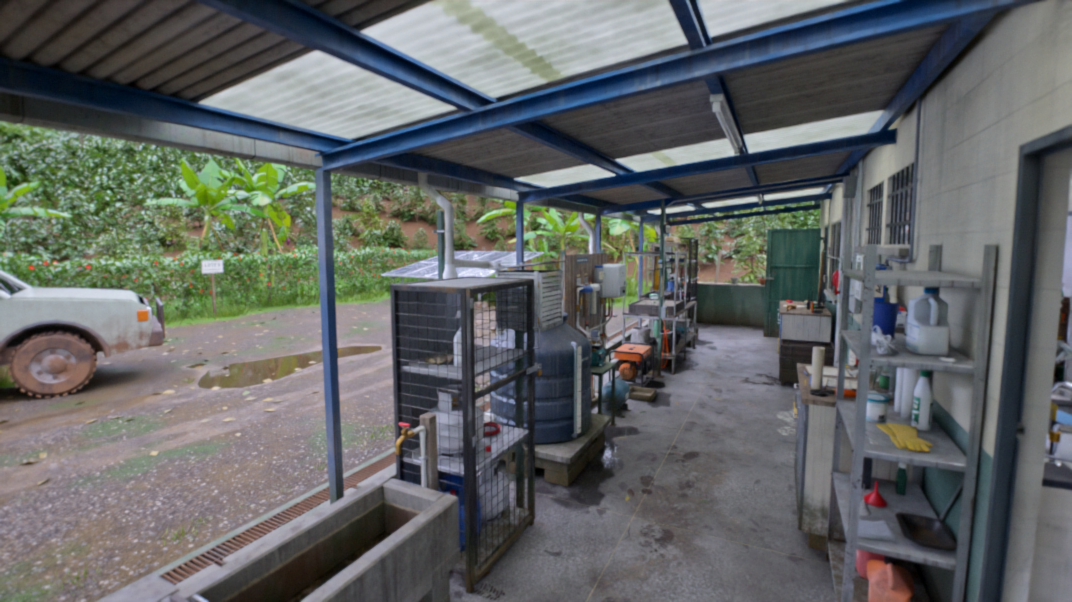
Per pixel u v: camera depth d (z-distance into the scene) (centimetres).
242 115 220.3
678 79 176.9
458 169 378.4
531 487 294.0
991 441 167.6
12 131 4436.5
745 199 845.8
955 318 208.4
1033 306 157.9
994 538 164.4
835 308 646.1
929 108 256.4
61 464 379.9
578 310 444.5
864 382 190.3
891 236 346.1
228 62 171.2
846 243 536.0
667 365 700.7
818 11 177.1
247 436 441.5
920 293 262.2
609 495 336.9
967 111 202.1
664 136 346.5
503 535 273.8
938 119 240.7
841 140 349.2
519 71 208.8
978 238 187.0
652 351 674.5
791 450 408.0
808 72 239.2
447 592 212.7
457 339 248.7
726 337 909.9
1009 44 164.1
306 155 279.0
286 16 139.4
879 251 339.0
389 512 223.7
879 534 198.5
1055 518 169.5
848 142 347.3
